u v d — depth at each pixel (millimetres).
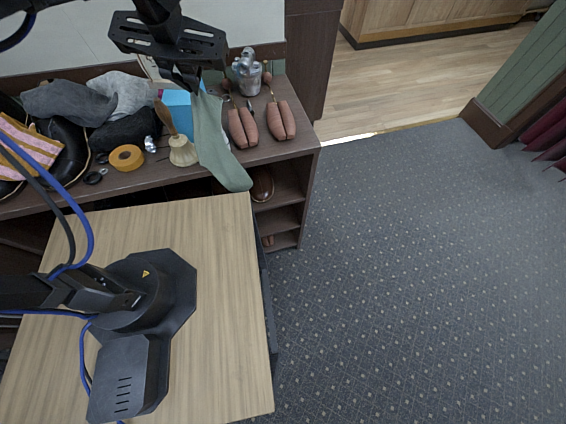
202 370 411
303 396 1072
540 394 1102
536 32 1457
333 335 1197
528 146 1609
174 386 399
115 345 380
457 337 1209
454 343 1195
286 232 1360
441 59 2501
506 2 2546
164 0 241
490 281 1355
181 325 439
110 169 558
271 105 634
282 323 1217
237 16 613
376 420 1039
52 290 265
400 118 2022
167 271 481
